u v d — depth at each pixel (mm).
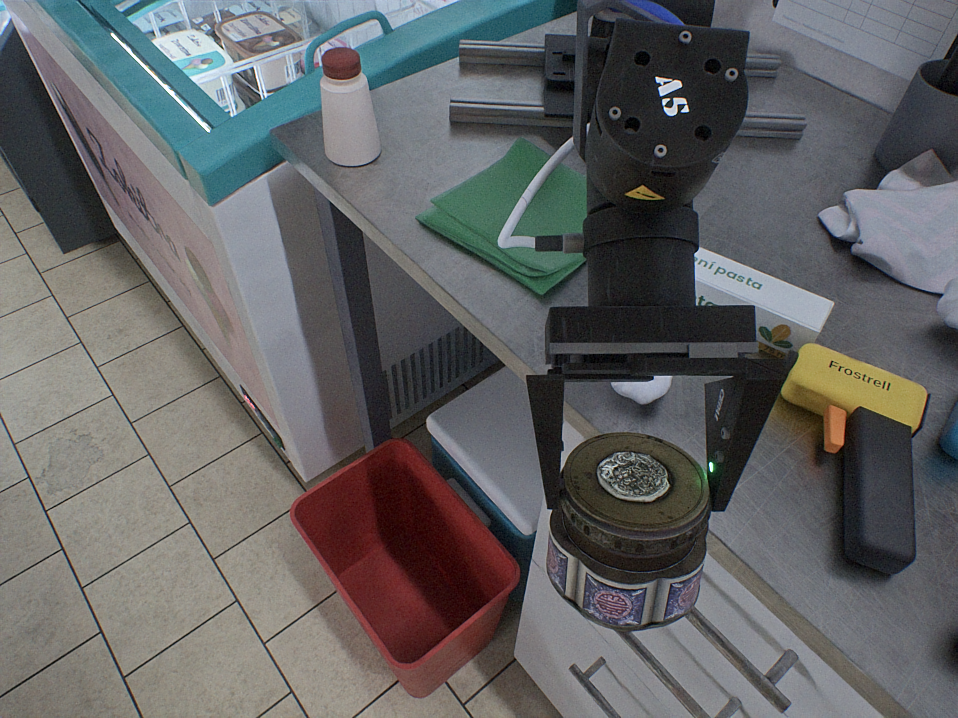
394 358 1308
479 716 1209
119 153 1195
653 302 344
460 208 687
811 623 447
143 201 1248
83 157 1642
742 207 716
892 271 647
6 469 1502
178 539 1406
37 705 1209
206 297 1219
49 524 1423
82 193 1818
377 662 1263
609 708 847
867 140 798
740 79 281
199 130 863
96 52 980
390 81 906
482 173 723
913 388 520
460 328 1393
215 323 1286
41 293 1837
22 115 1619
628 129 293
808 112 833
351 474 1189
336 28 895
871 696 433
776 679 533
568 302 625
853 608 453
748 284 578
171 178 954
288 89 878
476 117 801
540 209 695
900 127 732
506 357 600
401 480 1295
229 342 1265
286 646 1278
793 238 687
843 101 850
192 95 935
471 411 1199
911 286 646
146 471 1504
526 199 375
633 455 402
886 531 455
